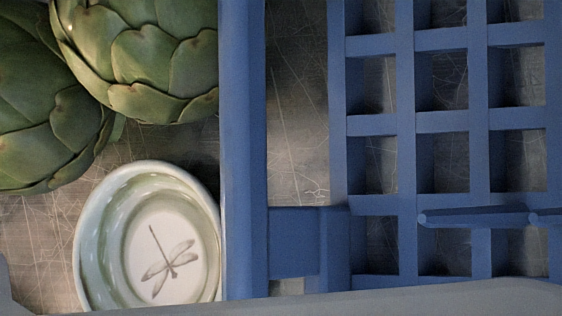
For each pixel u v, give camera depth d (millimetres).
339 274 681
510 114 649
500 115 652
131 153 787
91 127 739
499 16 665
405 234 676
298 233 658
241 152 625
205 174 760
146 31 664
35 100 721
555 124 637
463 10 680
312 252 667
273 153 737
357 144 702
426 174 681
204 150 760
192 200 750
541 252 657
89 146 750
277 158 735
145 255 769
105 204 773
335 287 678
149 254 768
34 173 737
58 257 814
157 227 765
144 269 769
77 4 675
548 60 639
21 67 719
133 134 786
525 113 645
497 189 659
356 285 691
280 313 179
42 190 759
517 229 663
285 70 734
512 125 648
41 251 821
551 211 561
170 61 673
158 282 764
